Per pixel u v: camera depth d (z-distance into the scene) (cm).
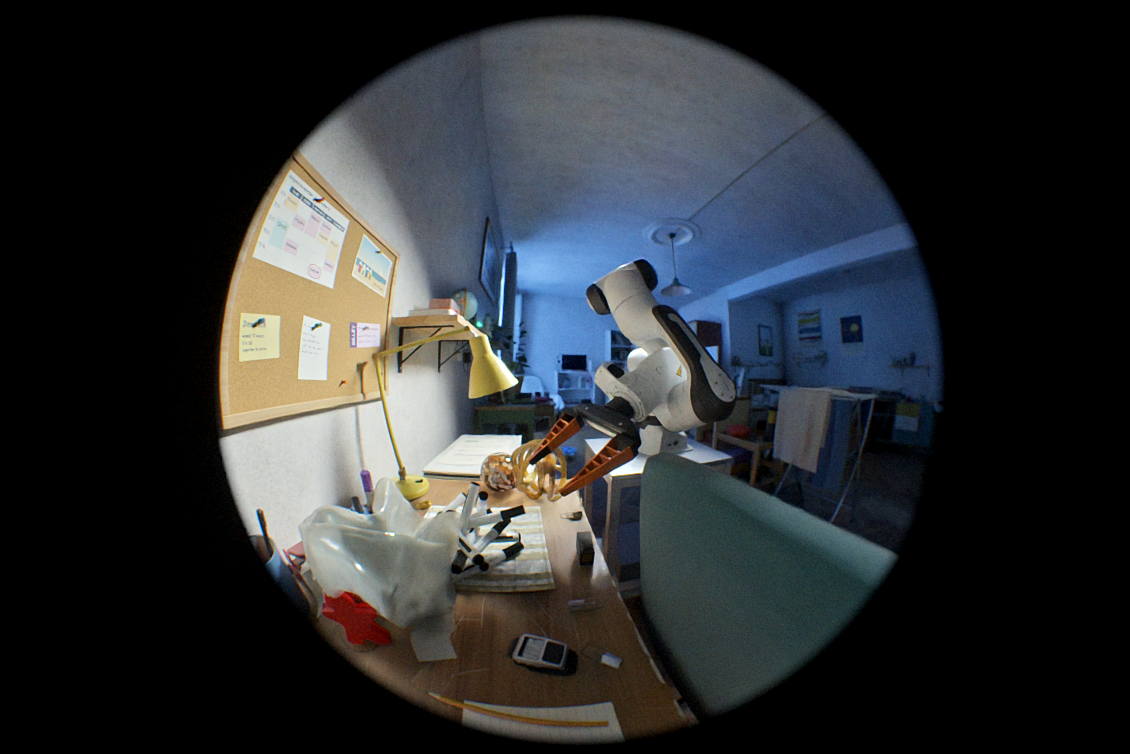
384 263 45.1
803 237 170.2
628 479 65.7
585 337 494.2
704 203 169.1
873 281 178.5
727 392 35.8
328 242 24.2
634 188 164.4
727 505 13.3
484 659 12.8
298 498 18.9
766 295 373.6
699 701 7.2
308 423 25.0
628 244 265.8
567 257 307.1
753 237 203.9
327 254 24.9
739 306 371.7
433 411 87.8
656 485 22.5
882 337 181.1
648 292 51.6
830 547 5.7
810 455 78.9
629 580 74.2
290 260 16.4
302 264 19.4
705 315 441.3
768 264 255.9
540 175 150.6
